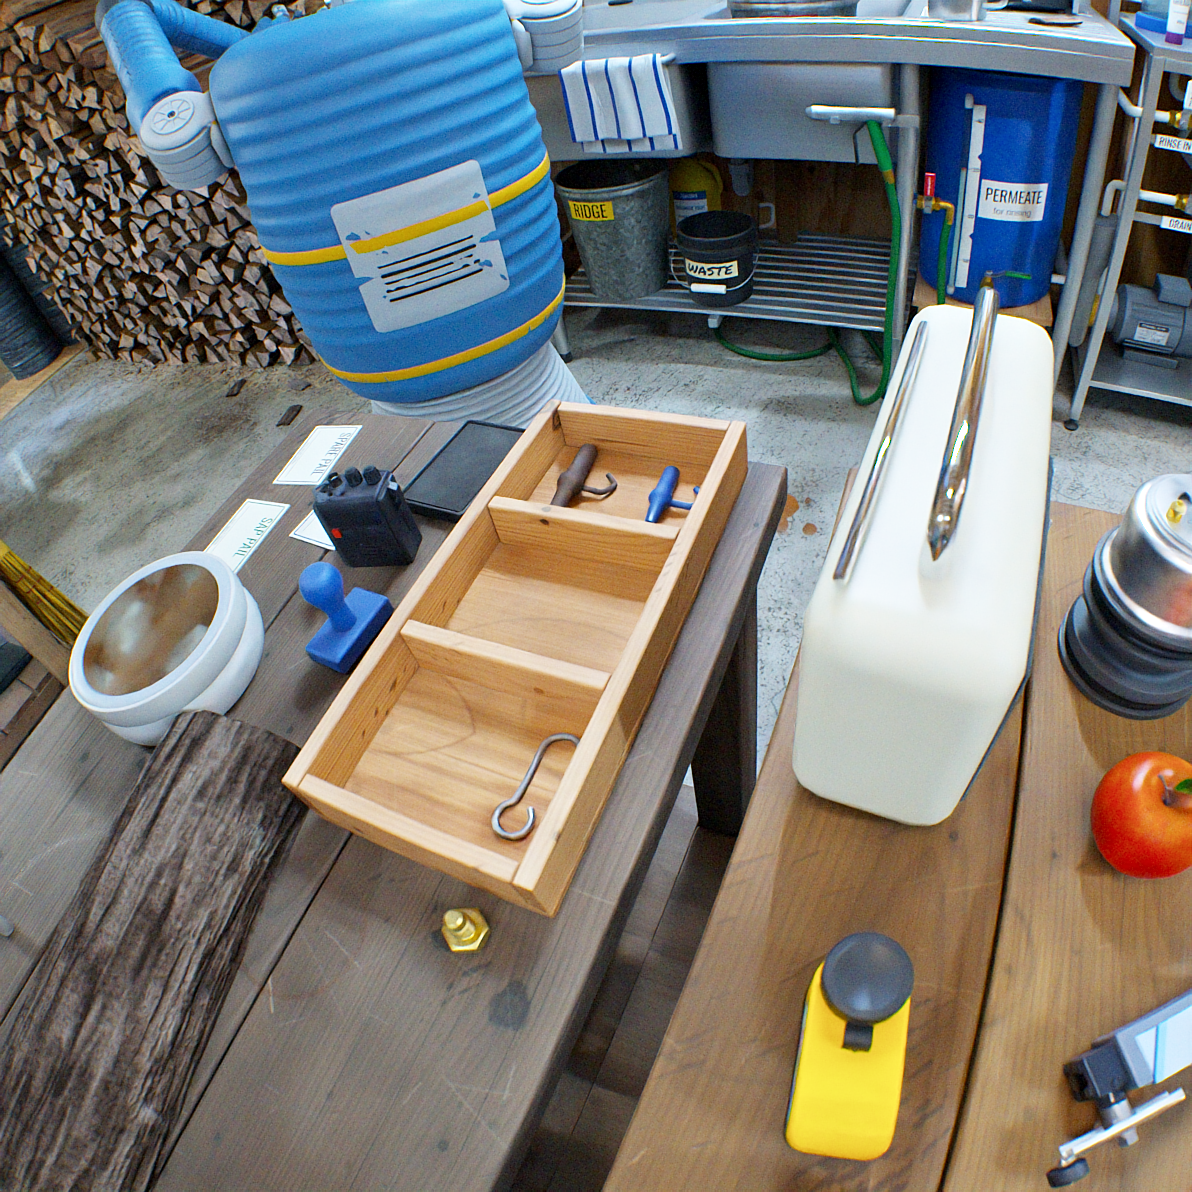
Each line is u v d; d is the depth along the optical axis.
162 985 0.327
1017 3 1.165
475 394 1.216
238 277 2.172
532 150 0.982
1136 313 1.438
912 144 1.278
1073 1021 0.268
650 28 1.268
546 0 0.911
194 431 2.246
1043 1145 0.237
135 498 2.047
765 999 0.304
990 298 0.313
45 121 1.865
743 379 1.908
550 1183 0.701
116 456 2.257
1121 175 1.566
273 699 0.503
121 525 1.964
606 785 0.408
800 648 0.430
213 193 1.928
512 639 0.495
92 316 2.642
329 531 0.550
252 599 0.542
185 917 0.351
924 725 0.261
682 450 0.578
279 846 0.410
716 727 0.753
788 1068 0.282
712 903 0.905
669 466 0.569
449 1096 0.317
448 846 0.359
